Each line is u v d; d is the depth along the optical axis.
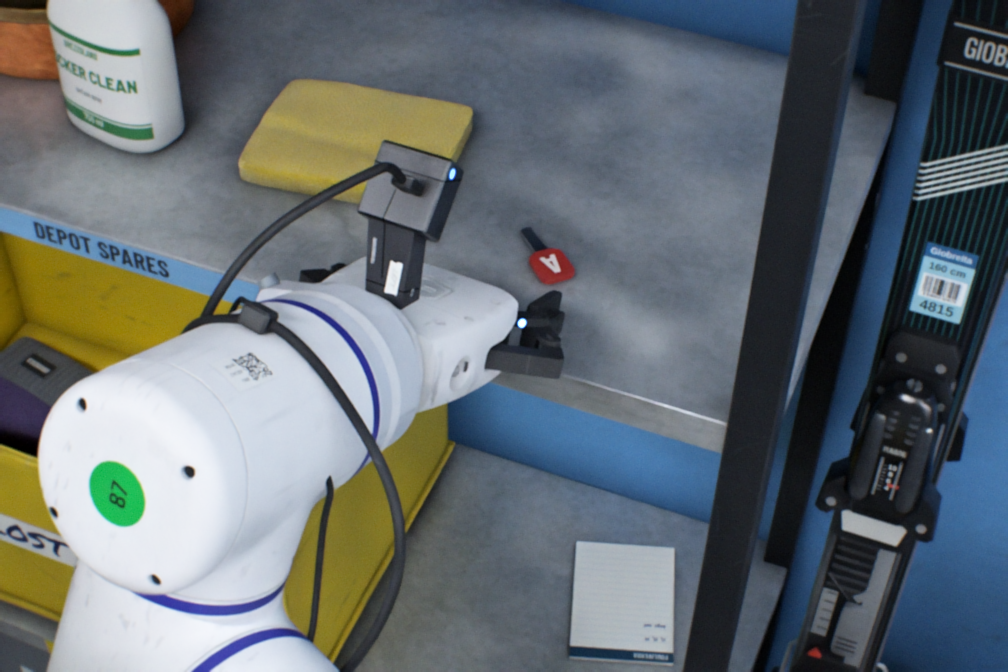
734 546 1.012
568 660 1.526
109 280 1.734
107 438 0.628
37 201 1.084
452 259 1.047
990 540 1.536
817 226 0.820
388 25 1.255
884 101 1.194
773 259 0.840
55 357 1.745
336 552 1.440
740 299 1.024
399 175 0.772
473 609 1.569
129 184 1.099
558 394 0.984
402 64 1.214
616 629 1.548
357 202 1.084
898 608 1.659
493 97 1.184
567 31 1.254
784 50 1.257
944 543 1.565
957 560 1.574
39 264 1.764
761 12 1.242
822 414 1.447
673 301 1.021
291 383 0.679
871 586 1.317
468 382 0.840
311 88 1.160
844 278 1.330
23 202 1.083
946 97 1.076
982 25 1.036
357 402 0.718
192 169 1.113
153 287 1.712
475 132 1.151
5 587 1.536
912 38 1.151
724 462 0.963
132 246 1.053
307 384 0.687
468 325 0.826
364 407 0.723
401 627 1.551
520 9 1.277
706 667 1.114
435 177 0.796
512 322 0.870
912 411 1.160
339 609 1.495
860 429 1.200
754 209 1.093
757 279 0.854
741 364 0.901
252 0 1.280
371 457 0.699
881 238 1.344
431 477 1.669
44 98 1.175
